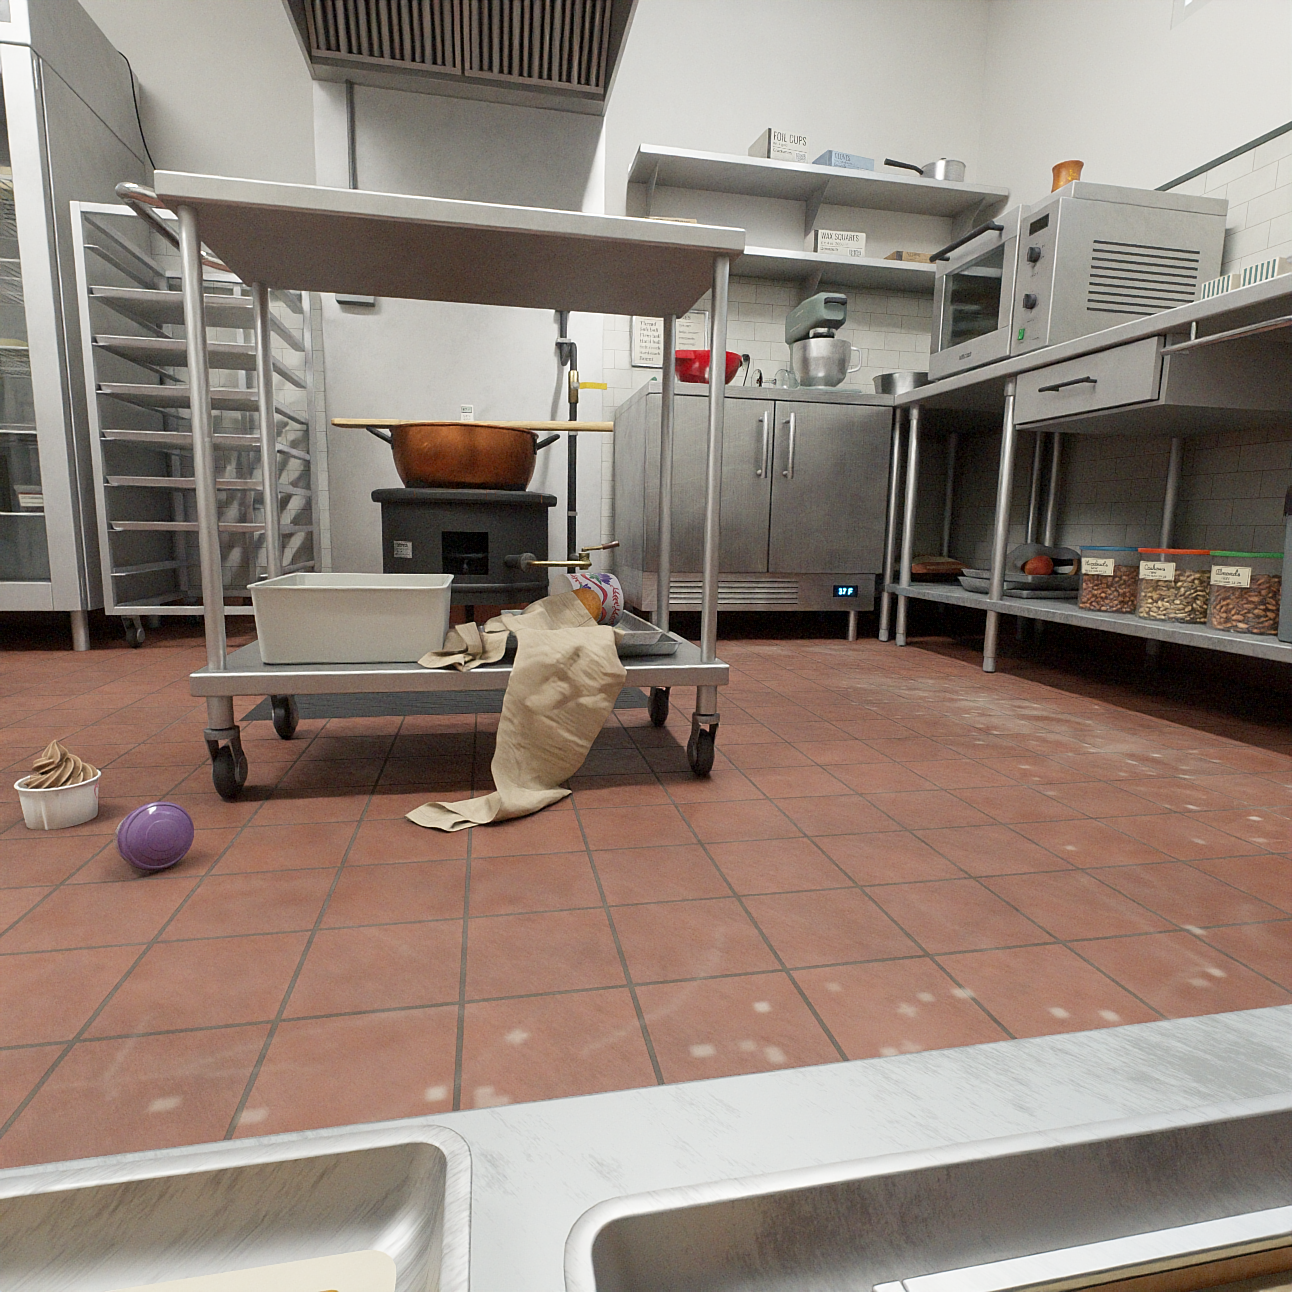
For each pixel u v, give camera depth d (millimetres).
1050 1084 286
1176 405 1741
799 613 3485
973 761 1442
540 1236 221
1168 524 2398
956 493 3600
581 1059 618
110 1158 244
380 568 3177
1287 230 2106
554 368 3194
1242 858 1031
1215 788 1316
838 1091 280
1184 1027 321
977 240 2456
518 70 2863
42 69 2145
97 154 2446
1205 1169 233
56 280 2207
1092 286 2165
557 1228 223
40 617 2961
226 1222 211
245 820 1091
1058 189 2164
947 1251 212
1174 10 2444
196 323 1049
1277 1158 239
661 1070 607
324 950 766
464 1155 217
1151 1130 232
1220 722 1786
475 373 3135
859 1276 205
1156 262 2193
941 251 2543
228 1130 539
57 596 2302
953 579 3100
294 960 748
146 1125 542
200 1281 201
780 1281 202
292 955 756
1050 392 2038
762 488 2730
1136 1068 295
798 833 1085
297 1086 582
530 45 2979
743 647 2758
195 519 3016
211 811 1121
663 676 1238
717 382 1201
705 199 3215
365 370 3053
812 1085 283
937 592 2593
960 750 1513
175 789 1208
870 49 3255
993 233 2378
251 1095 572
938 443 3588
